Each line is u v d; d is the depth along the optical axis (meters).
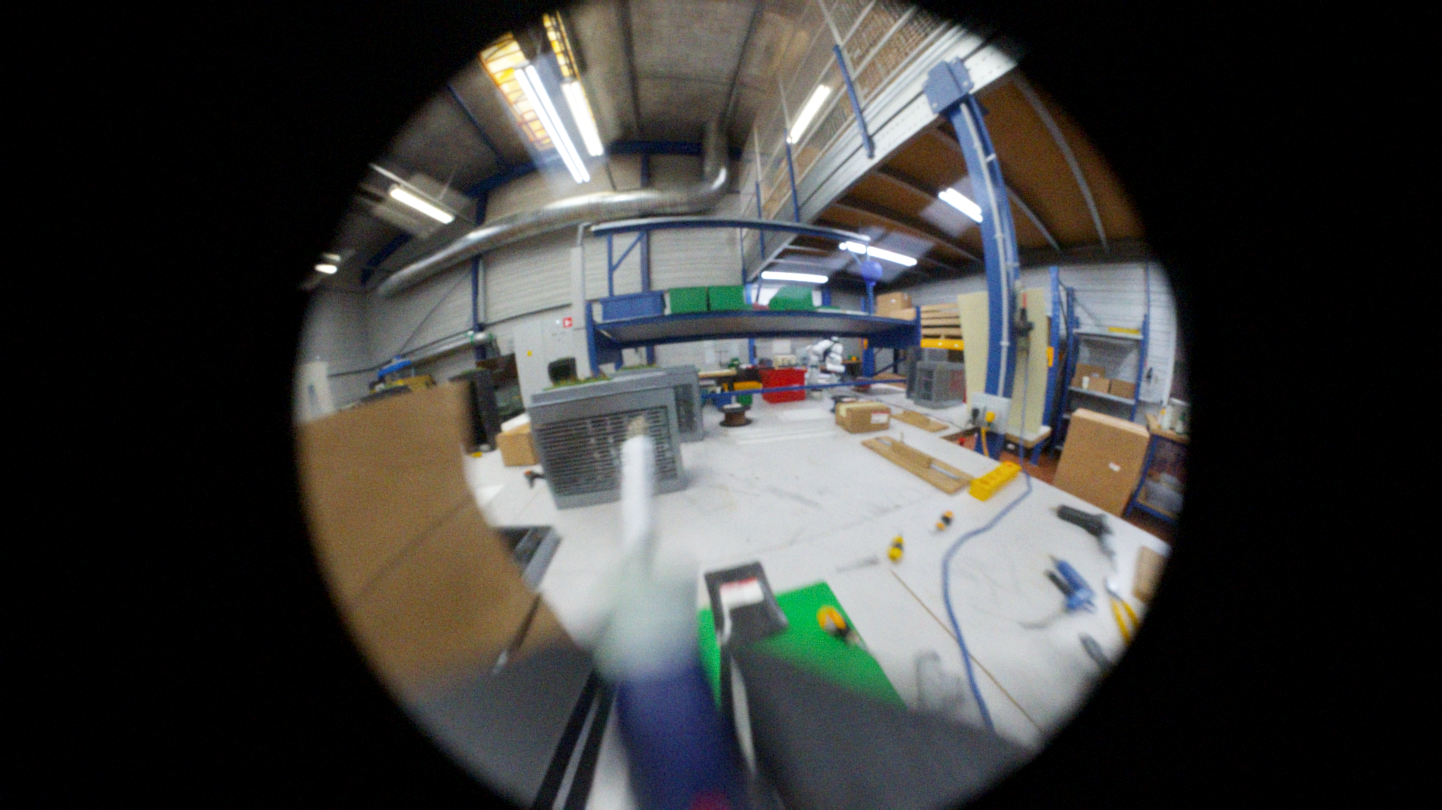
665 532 0.532
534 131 2.229
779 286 5.144
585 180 1.740
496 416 1.098
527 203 3.343
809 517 0.559
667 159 3.844
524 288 3.928
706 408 1.720
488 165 2.415
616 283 4.448
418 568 0.072
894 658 0.216
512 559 0.171
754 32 1.106
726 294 1.356
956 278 3.322
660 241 4.411
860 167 1.233
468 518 0.131
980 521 0.413
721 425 1.305
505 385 4.324
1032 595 0.203
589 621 0.293
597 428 0.589
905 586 0.326
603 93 2.015
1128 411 0.933
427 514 0.092
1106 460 0.763
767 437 1.104
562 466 0.614
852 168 1.330
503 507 0.572
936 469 0.647
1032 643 0.137
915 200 1.805
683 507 0.629
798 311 1.491
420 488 0.089
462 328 3.669
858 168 1.255
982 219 0.661
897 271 4.364
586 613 0.307
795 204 2.218
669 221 1.660
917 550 0.399
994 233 0.635
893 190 1.730
